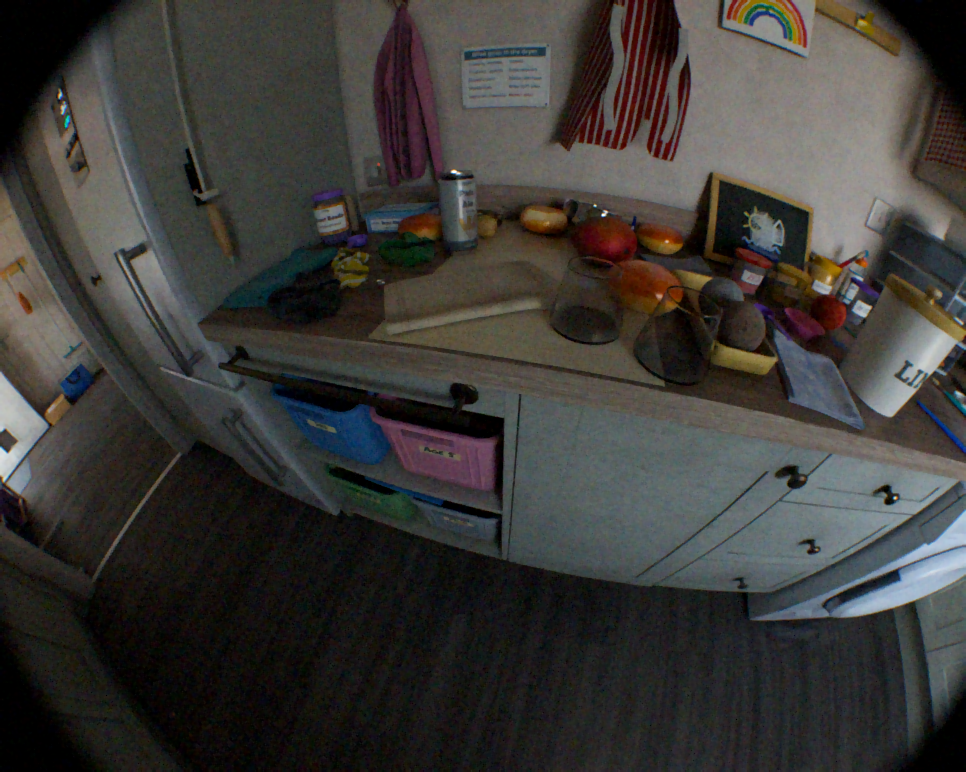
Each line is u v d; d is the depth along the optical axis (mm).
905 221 329
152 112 206
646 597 883
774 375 306
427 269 498
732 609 802
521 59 460
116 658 490
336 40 452
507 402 387
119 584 711
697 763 463
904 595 394
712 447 342
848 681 473
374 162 703
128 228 305
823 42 198
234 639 713
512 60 465
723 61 340
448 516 769
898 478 262
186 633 676
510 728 620
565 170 635
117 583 710
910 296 177
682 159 532
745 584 610
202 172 347
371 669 729
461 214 479
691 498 433
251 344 417
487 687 710
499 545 887
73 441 1245
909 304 180
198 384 645
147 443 1301
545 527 620
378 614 859
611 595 901
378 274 494
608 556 674
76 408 1518
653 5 291
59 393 1470
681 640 762
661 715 601
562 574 965
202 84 256
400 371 366
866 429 237
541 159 630
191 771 313
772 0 185
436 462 613
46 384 1311
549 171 647
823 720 416
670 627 799
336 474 886
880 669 439
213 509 1068
